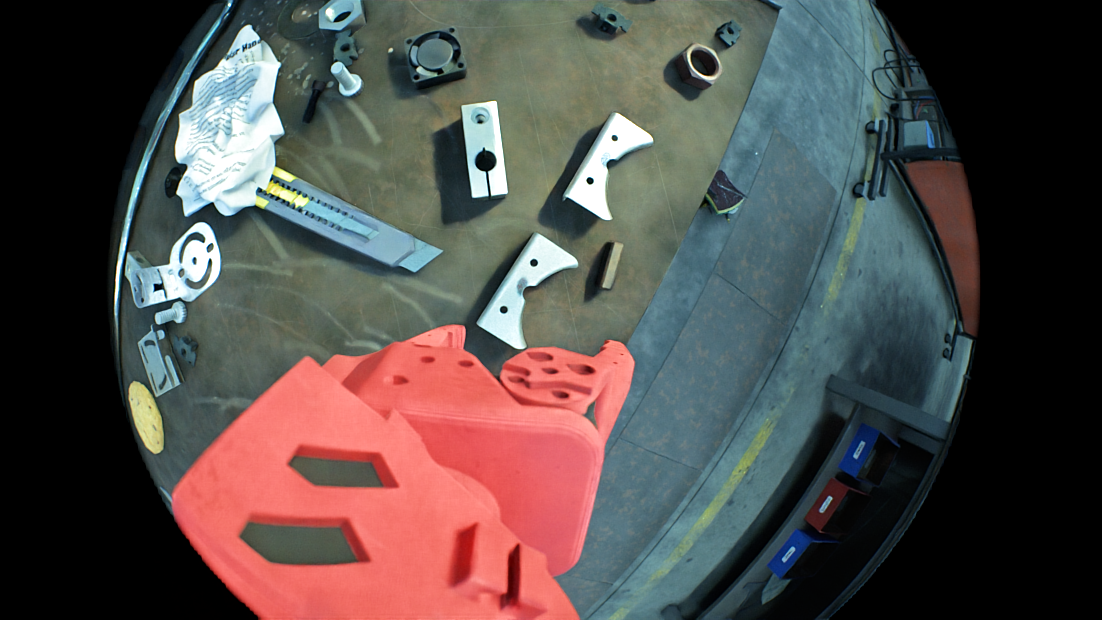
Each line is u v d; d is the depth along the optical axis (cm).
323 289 22.6
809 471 139.6
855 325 134.8
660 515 126.6
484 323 22.6
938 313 154.2
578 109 24.0
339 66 18.2
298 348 22.6
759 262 121.9
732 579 141.1
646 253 25.7
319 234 21.3
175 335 19.6
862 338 136.7
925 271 145.6
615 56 24.0
